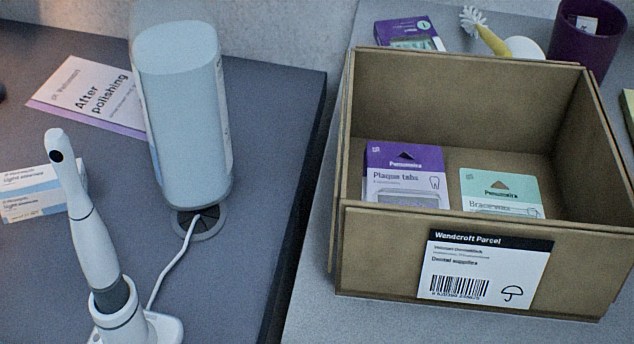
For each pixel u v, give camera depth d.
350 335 0.384
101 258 0.398
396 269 0.370
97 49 0.783
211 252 0.565
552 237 0.338
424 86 0.465
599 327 0.392
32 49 0.780
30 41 0.792
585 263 0.349
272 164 0.646
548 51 0.567
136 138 0.669
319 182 0.475
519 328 0.391
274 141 0.671
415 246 0.355
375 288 0.383
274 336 0.725
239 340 0.504
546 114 0.469
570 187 0.448
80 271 0.547
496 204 0.457
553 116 0.470
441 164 0.472
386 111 0.484
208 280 0.544
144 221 0.589
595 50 0.521
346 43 0.731
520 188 0.469
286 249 0.603
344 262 0.371
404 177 0.462
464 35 0.623
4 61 0.761
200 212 0.595
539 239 0.336
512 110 0.470
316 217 0.451
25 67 0.754
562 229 0.336
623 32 0.517
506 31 0.630
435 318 0.394
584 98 0.432
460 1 0.663
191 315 0.519
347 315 0.394
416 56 0.448
